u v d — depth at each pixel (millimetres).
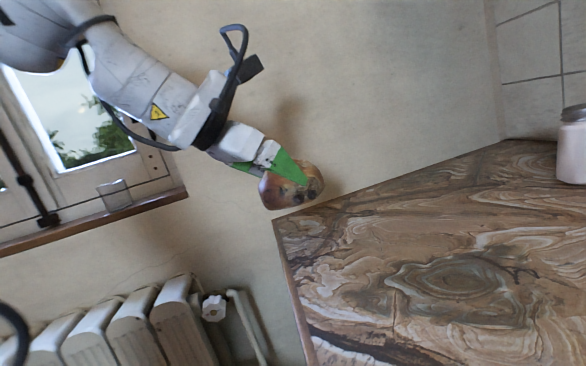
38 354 508
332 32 614
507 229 355
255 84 610
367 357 243
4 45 244
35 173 648
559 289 254
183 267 664
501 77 659
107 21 274
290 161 345
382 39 634
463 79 683
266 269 698
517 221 365
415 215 459
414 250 370
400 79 658
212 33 578
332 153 667
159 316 530
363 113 660
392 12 626
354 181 689
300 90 628
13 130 626
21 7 237
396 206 512
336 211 572
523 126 645
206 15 570
